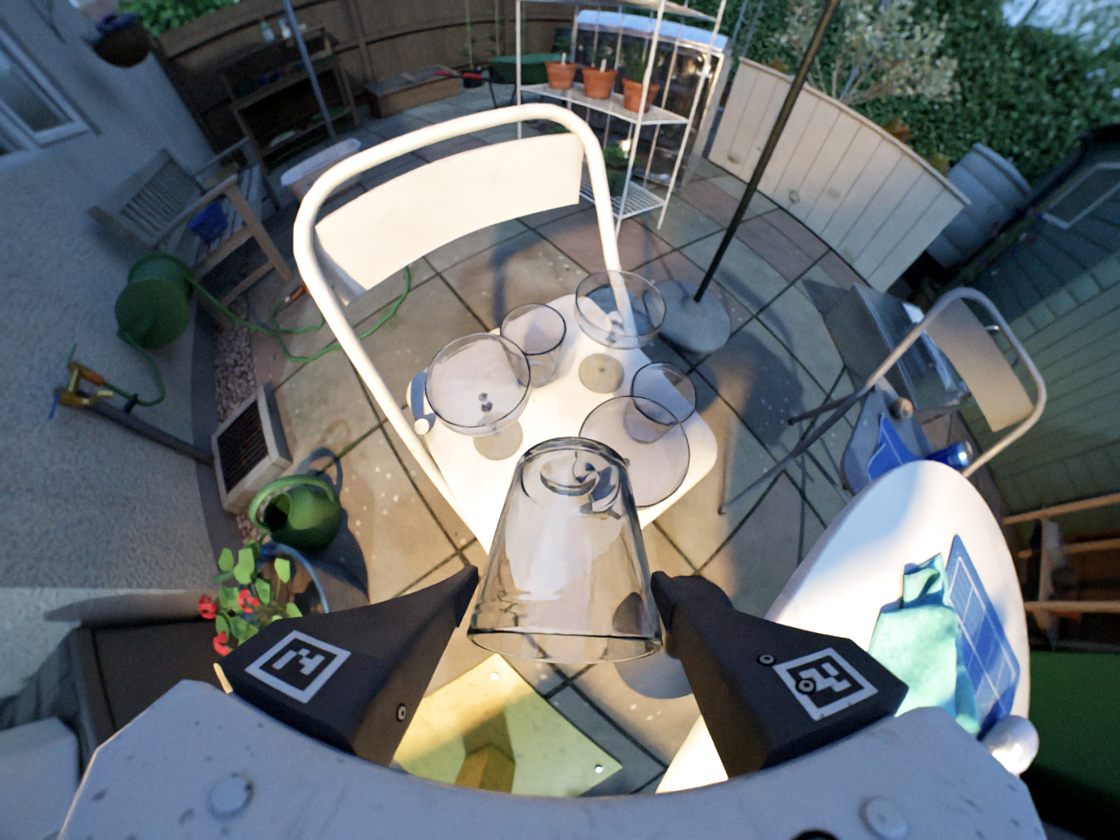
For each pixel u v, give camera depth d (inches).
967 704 3.12
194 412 29.46
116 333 15.65
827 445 39.14
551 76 33.64
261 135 66.10
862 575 6.17
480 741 23.42
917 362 34.30
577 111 50.59
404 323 42.54
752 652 2.23
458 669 27.17
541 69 58.86
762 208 63.91
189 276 24.85
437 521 33.29
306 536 26.23
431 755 21.92
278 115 65.26
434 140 9.55
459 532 32.88
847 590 6.03
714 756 4.49
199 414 30.61
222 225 30.30
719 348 43.00
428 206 12.59
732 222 28.95
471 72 95.73
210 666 15.55
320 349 40.51
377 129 81.30
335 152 55.90
